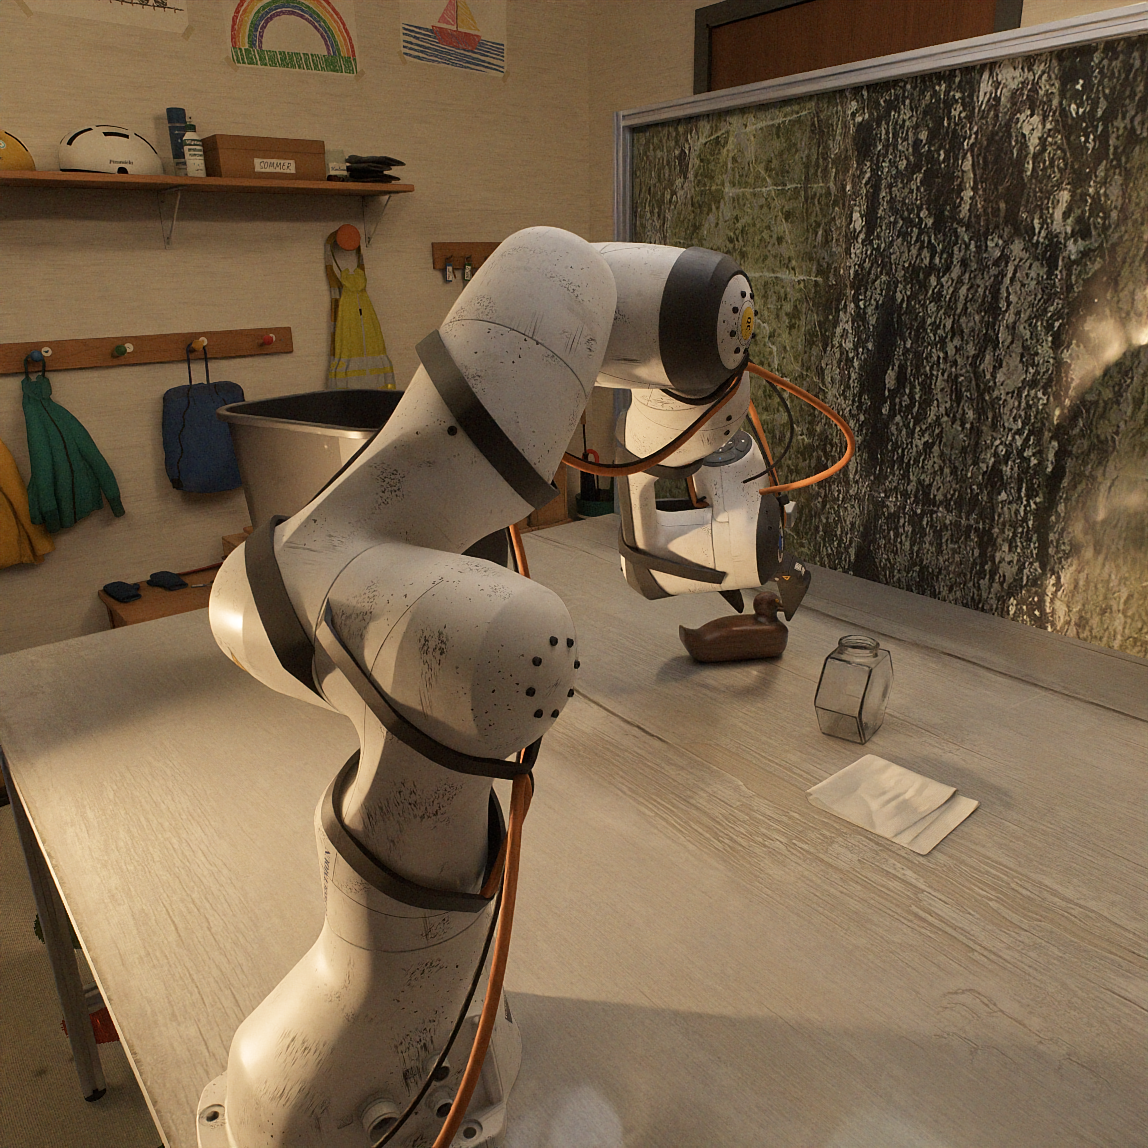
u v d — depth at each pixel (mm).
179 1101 636
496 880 556
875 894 827
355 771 582
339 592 513
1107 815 936
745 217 1670
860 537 1624
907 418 1502
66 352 2608
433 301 3298
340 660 502
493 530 617
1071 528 1335
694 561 1012
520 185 3404
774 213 1619
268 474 1106
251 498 1144
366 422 1305
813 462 1669
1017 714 1144
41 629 2759
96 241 2603
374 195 2975
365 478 554
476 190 3298
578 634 1419
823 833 917
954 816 936
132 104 2577
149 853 908
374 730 507
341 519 551
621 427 910
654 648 1362
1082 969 736
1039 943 765
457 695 469
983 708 1161
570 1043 677
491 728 476
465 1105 446
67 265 2573
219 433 2844
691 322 643
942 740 1087
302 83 2843
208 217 2769
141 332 2732
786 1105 623
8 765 1089
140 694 1250
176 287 2761
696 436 849
